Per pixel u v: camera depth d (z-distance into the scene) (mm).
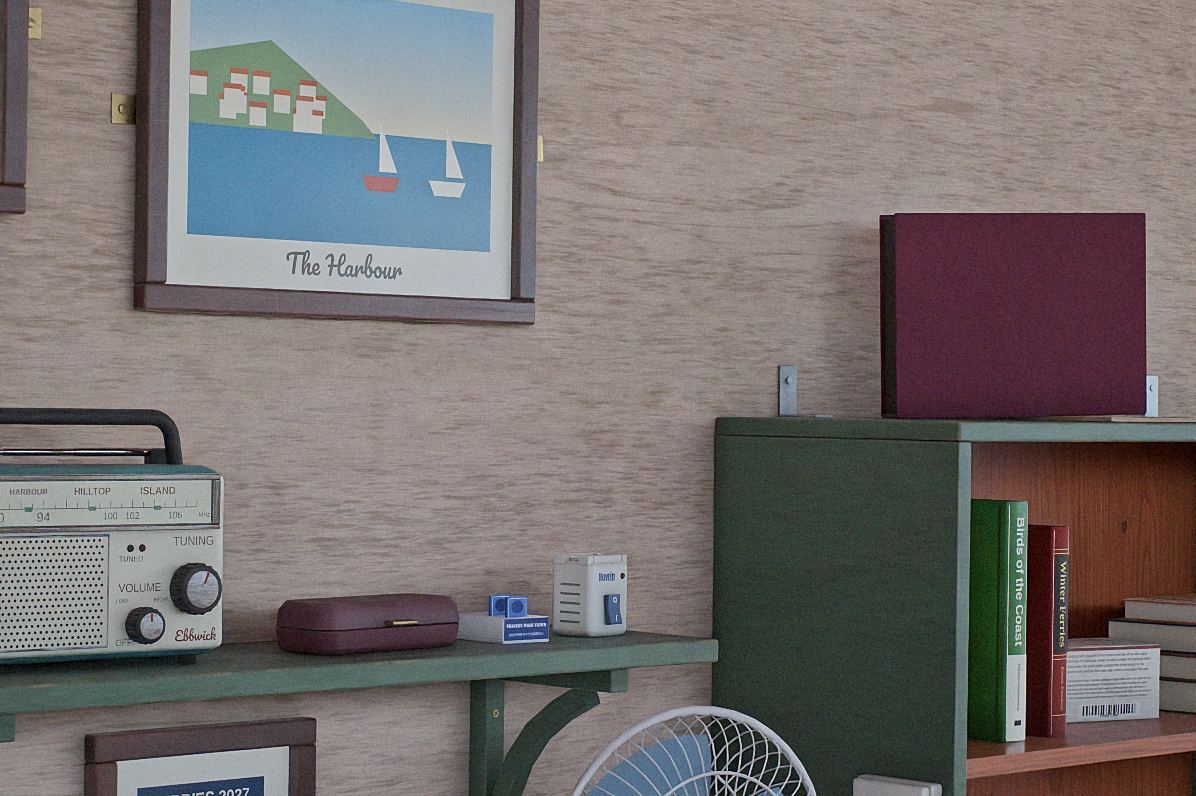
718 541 2767
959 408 2825
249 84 2380
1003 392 2834
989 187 3057
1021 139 3093
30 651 2097
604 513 2675
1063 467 3134
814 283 2870
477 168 2552
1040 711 2752
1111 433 2708
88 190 2285
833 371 2890
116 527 2136
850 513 2646
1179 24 3289
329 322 2452
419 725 2524
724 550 2761
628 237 2693
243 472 2391
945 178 3007
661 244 2723
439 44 2520
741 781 2741
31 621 2096
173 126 2329
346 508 2466
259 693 2156
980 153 3046
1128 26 3223
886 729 2612
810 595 2681
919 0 2976
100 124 2292
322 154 2433
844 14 2897
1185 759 3294
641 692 2710
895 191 2953
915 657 2588
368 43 2466
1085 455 3160
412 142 2500
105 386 2297
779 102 2832
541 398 2619
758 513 2730
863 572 2634
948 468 2563
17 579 2088
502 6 2570
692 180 2750
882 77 2937
